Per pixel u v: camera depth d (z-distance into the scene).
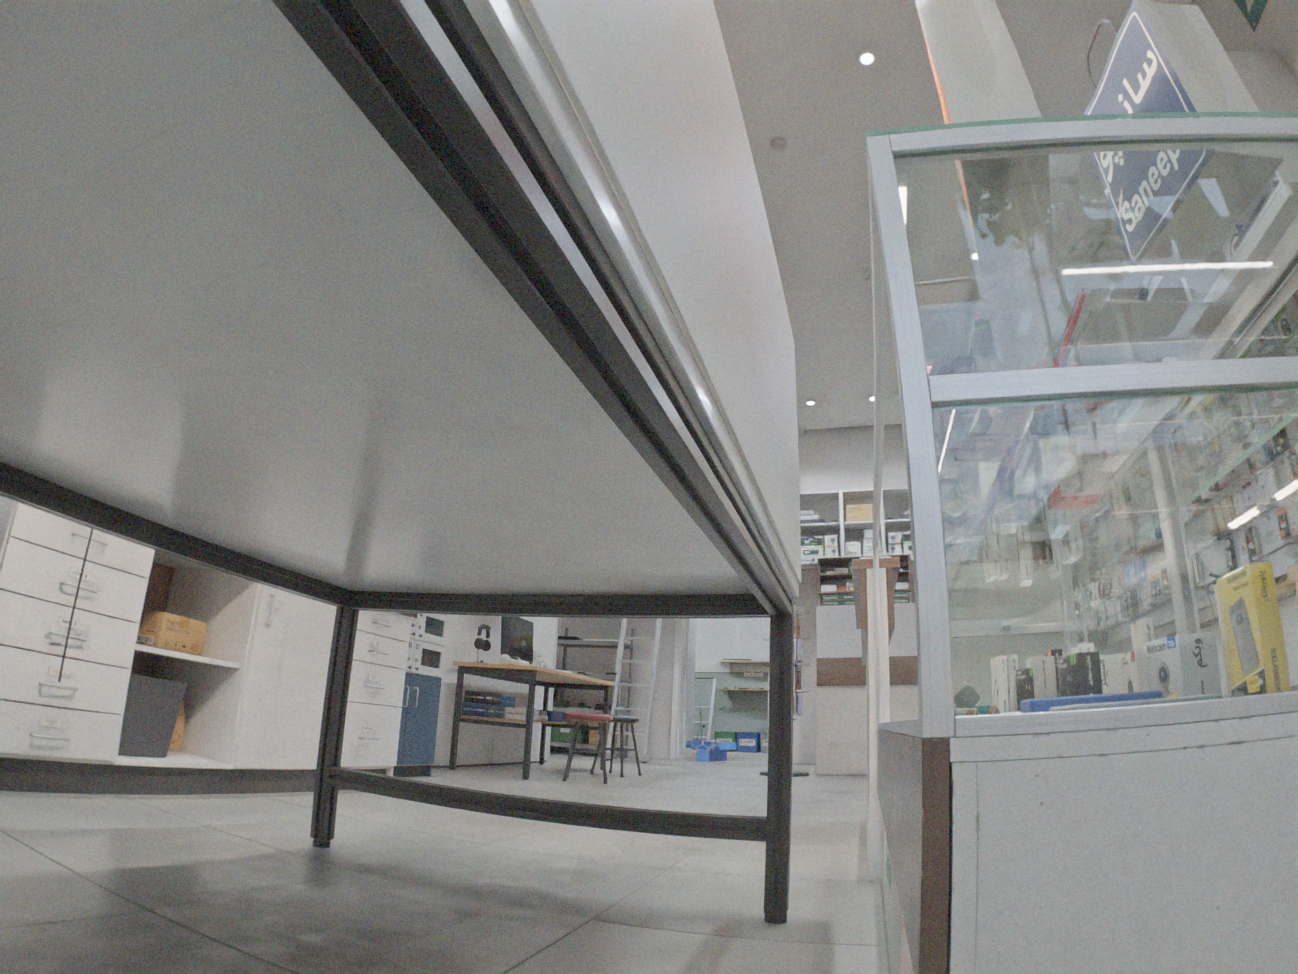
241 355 0.596
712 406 0.714
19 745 1.428
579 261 0.403
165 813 1.647
